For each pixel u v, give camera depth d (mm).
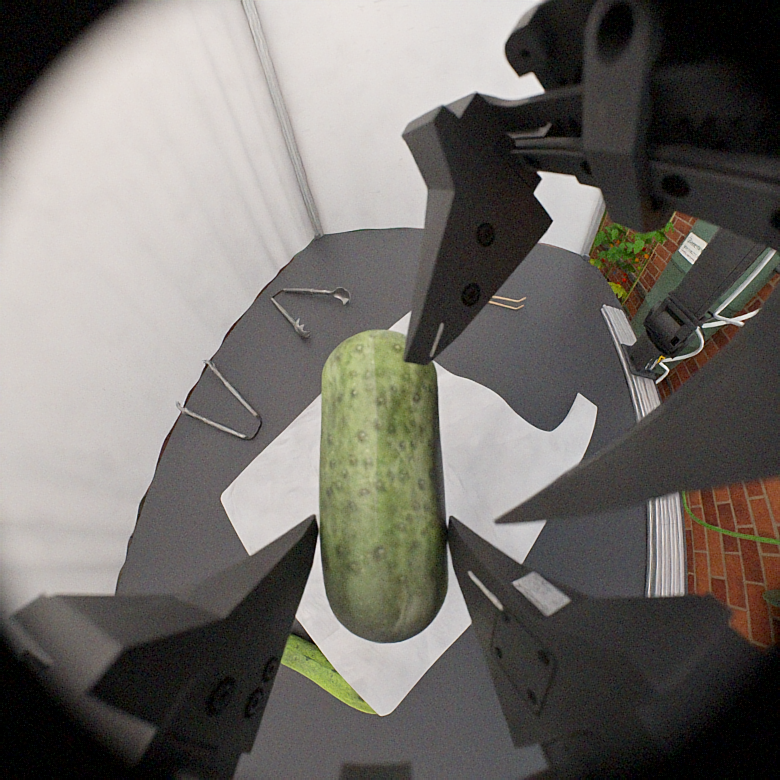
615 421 256
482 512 221
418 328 71
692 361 627
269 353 412
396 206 608
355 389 84
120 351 221
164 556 199
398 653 137
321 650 135
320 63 223
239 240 434
